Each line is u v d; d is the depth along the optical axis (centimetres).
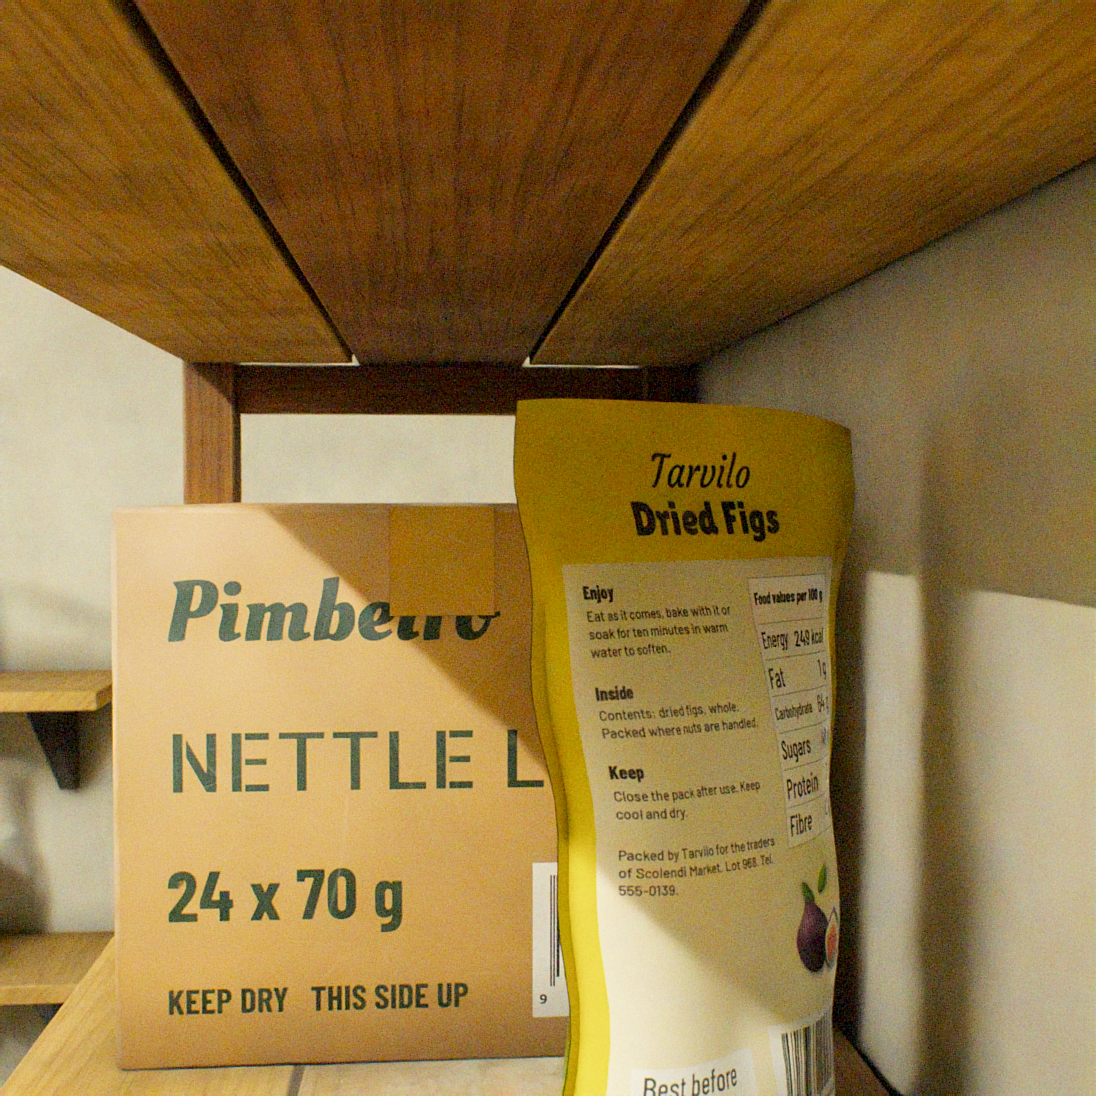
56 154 41.6
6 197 47.6
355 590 63.3
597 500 50.3
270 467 179.2
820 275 64.2
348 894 63.8
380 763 63.7
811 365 76.3
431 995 64.3
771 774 51.6
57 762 170.8
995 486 51.0
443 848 64.1
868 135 39.3
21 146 40.6
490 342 92.4
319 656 63.3
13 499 176.7
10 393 176.2
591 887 49.3
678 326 83.6
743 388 93.5
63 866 178.8
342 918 63.8
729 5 28.9
